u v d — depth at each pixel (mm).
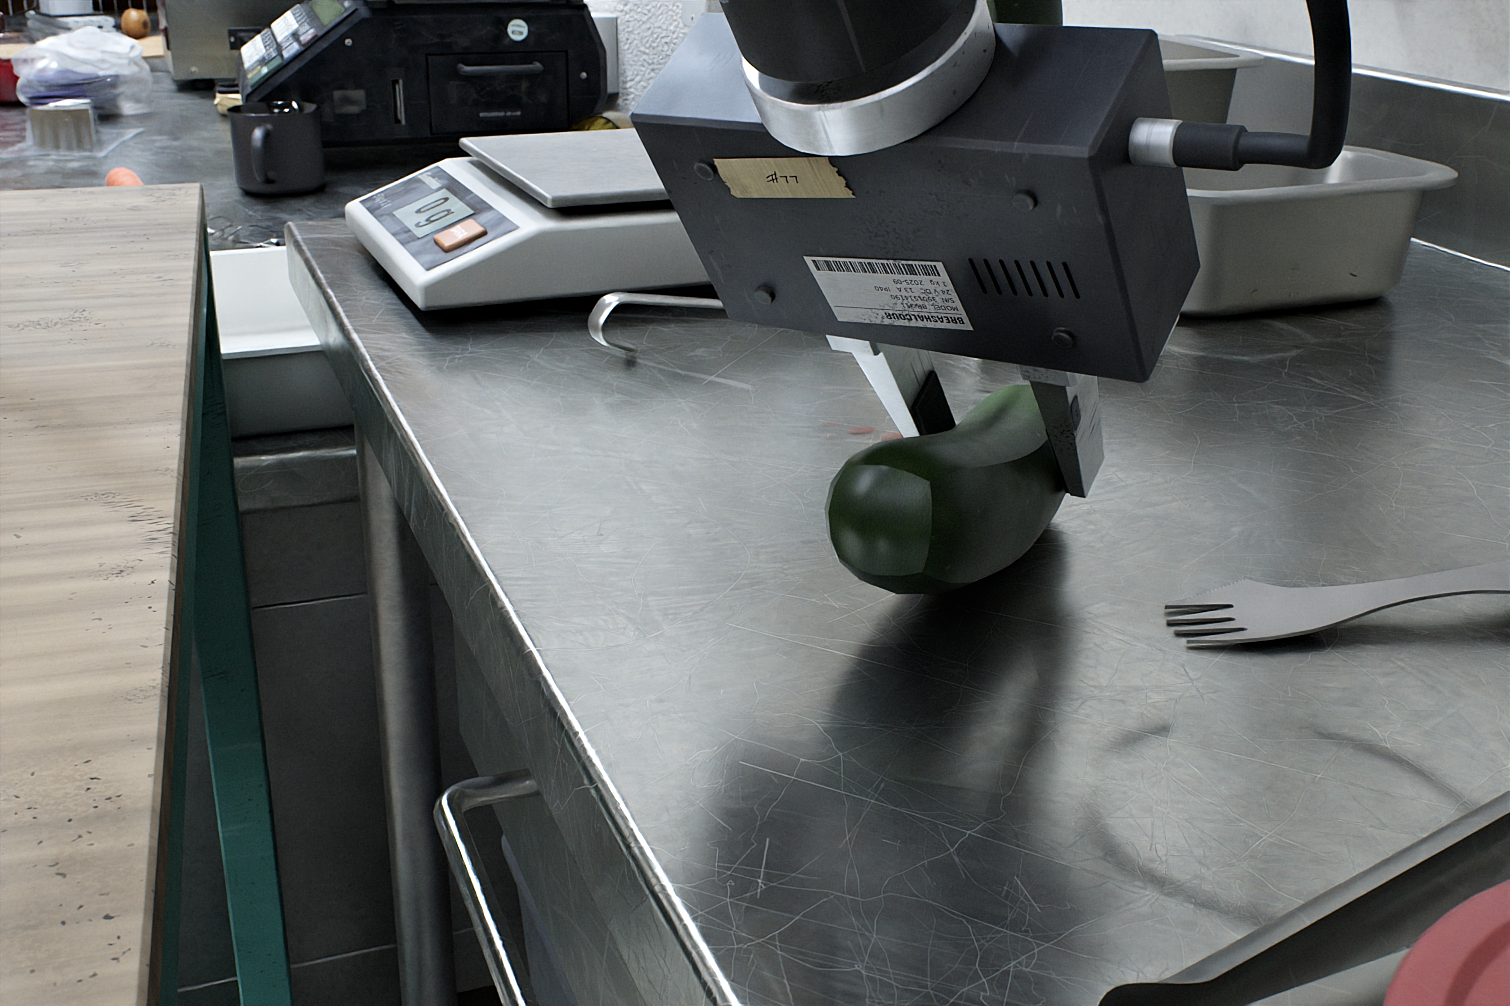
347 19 1920
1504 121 883
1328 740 422
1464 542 543
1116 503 572
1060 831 381
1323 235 792
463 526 547
